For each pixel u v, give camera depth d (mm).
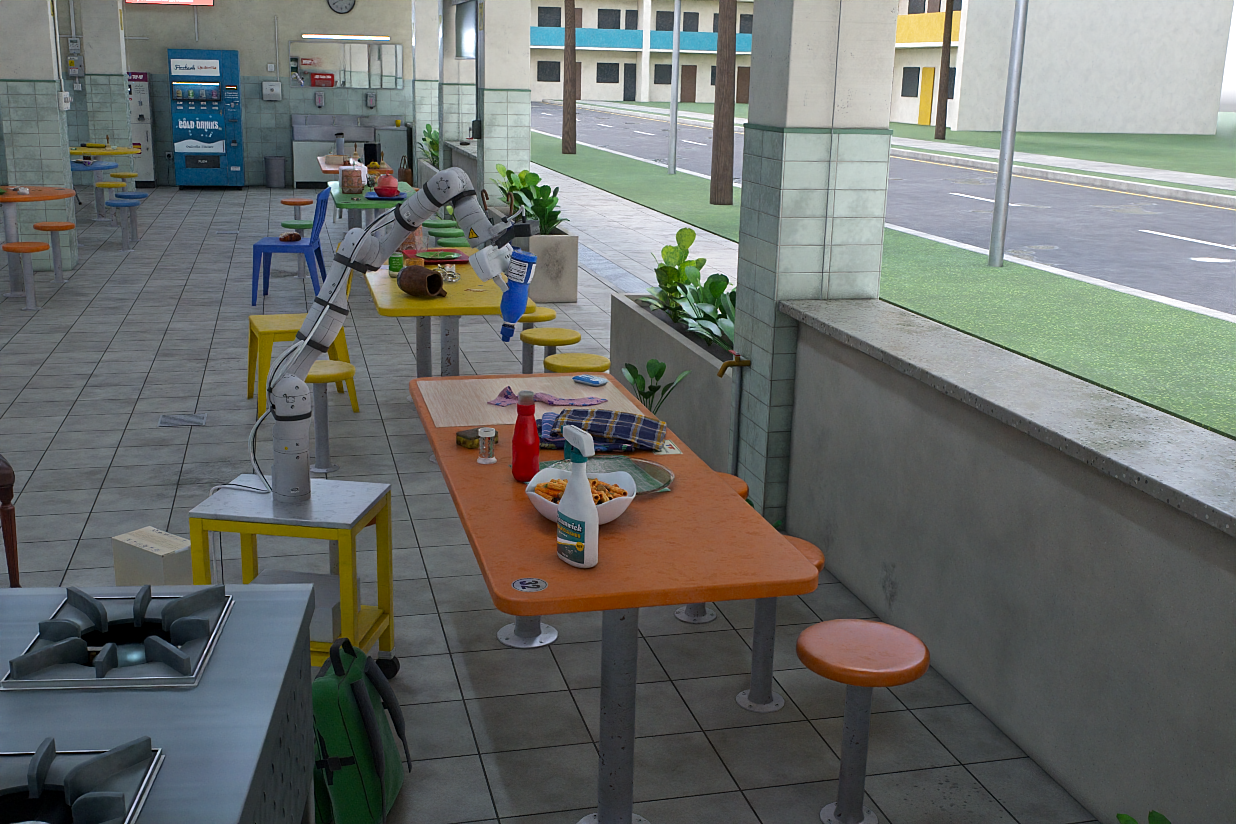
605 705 2846
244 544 3628
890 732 3456
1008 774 3261
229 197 16546
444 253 6562
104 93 14657
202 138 17102
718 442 5440
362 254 3331
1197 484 2661
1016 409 3231
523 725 3444
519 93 11265
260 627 1994
